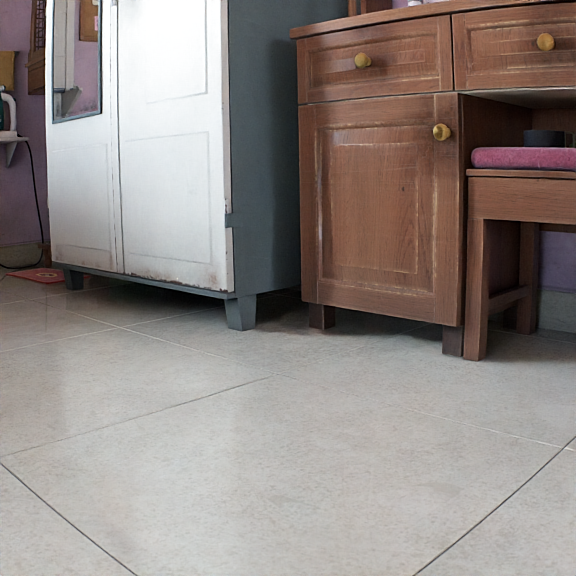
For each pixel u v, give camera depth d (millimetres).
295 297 2109
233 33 1534
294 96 1705
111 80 1862
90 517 752
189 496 814
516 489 794
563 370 1269
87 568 641
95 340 1608
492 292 1468
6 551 659
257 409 1126
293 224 1757
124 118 1842
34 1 2711
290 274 1770
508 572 612
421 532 710
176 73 1638
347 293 1561
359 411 1103
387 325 1706
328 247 1588
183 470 890
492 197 1279
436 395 1166
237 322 1679
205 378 1301
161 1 1646
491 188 1278
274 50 1635
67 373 1336
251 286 1674
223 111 1544
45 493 808
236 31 1540
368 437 992
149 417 1091
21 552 660
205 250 1649
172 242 1744
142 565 653
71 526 728
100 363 1409
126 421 1072
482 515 736
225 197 1581
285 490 828
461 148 1304
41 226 3025
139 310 1957
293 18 1669
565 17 1078
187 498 808
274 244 1715
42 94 2864
